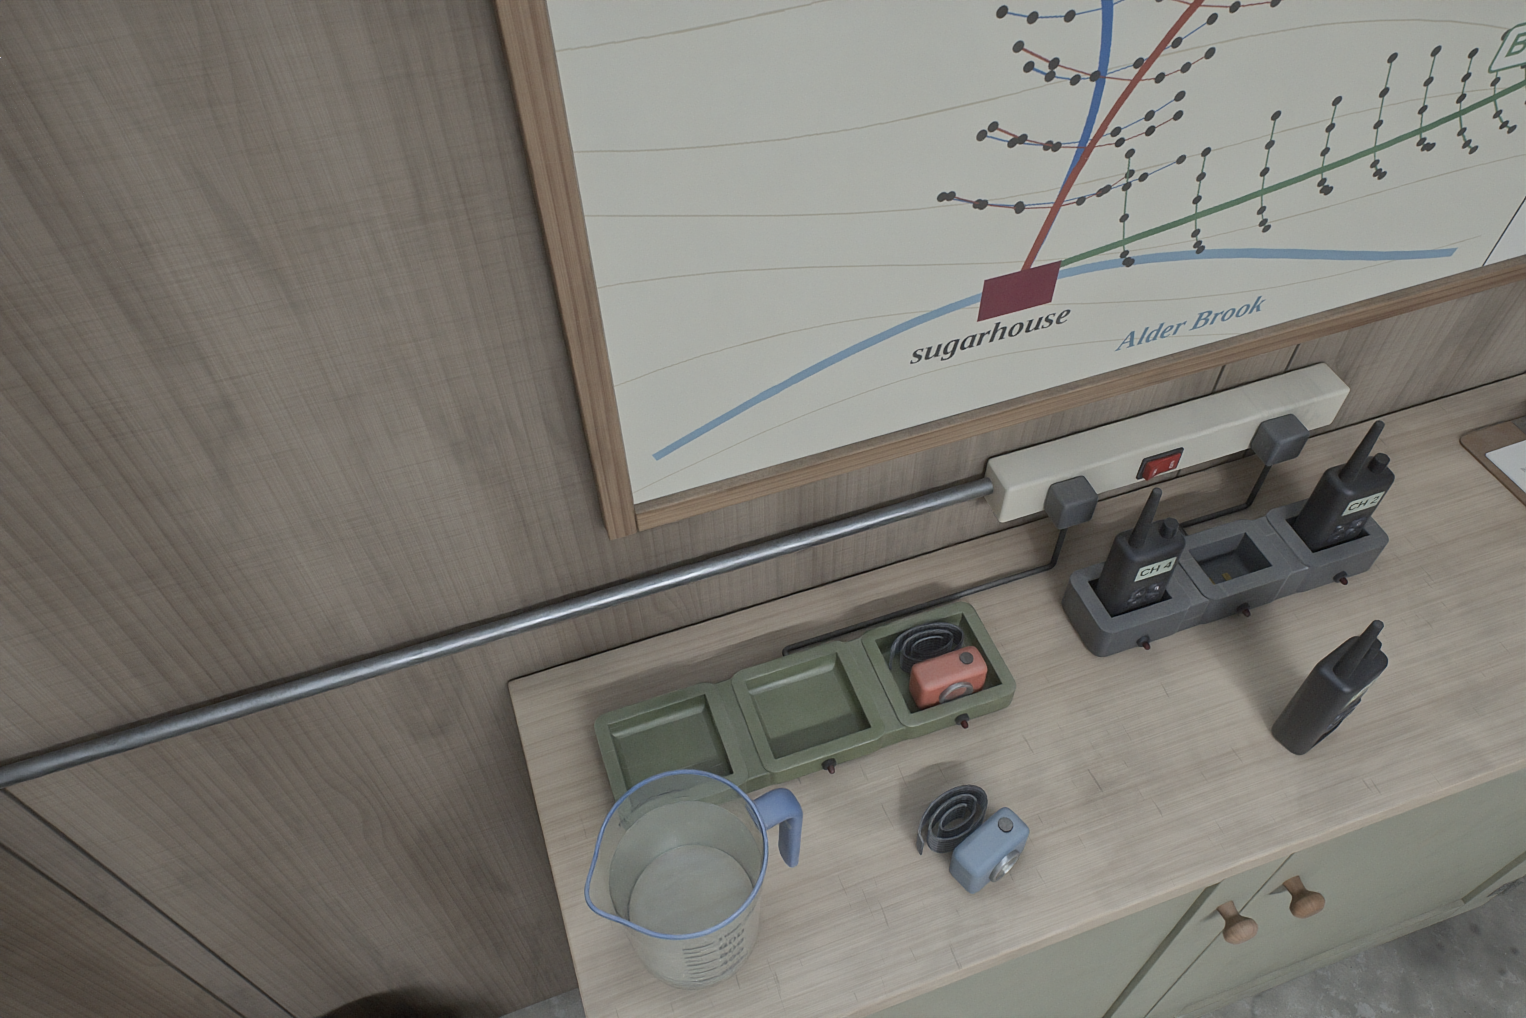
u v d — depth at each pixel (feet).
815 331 2.668
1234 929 3.504
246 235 2.057
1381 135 2.835
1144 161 2.620
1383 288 3.346
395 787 3.654
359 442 2.511
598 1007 2.815
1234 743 3.231
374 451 2.546
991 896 2.969
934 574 3.611
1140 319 3.061
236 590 2.731
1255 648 3.424
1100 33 2.307
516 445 2.682
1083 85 2.391
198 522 2.529
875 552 3.578
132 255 2.015
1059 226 2.684
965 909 2.949
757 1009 2.805
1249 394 3.517
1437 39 2.652
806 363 2.741
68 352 2.115
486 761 3.727
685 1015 2.800
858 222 2.461
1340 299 3.314
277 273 2.134
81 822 3.219
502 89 2.012
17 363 2.098
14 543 2.404
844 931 2.919
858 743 3.139
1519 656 3.396
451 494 2.732
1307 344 3.522
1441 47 2.676
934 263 2.634
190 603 2.712
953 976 2.878
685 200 2.263
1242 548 3.544
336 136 1.975
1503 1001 5.592
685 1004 2.816
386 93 1.948
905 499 3.412
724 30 2.020
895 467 3.270
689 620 3.507
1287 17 2.446
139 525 2.480
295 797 3.497
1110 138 2.530
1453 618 3.481
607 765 3.110
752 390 2.747
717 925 2.445
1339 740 3.234
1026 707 3.311
